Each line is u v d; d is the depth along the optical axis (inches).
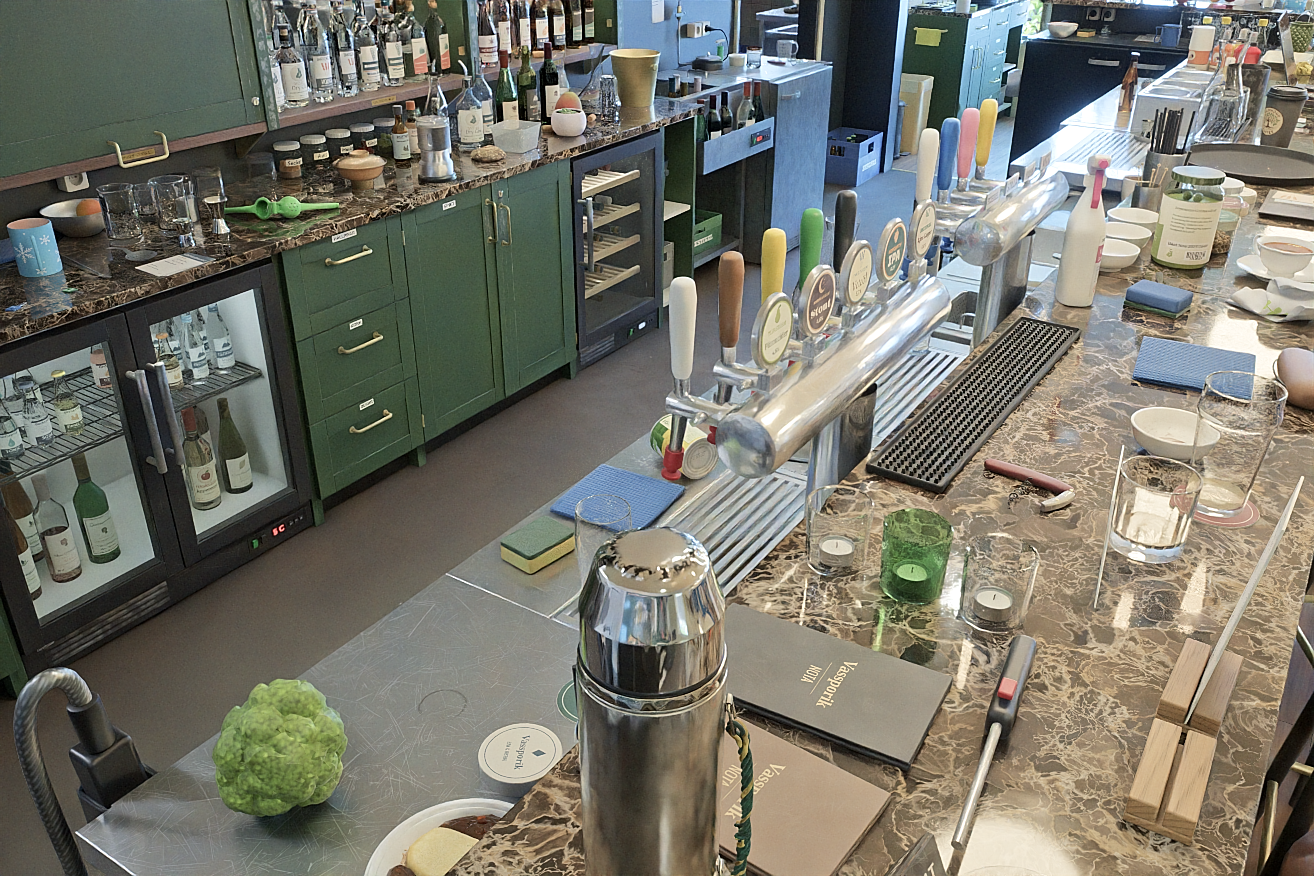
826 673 39.56
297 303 121.57
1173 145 91.61
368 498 139.94
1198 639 41.99
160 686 108.12
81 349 102.11
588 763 27.14
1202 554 47.14
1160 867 32.48
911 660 40.81
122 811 46.96
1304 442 56.26
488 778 47.98
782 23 293.32
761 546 68.15
